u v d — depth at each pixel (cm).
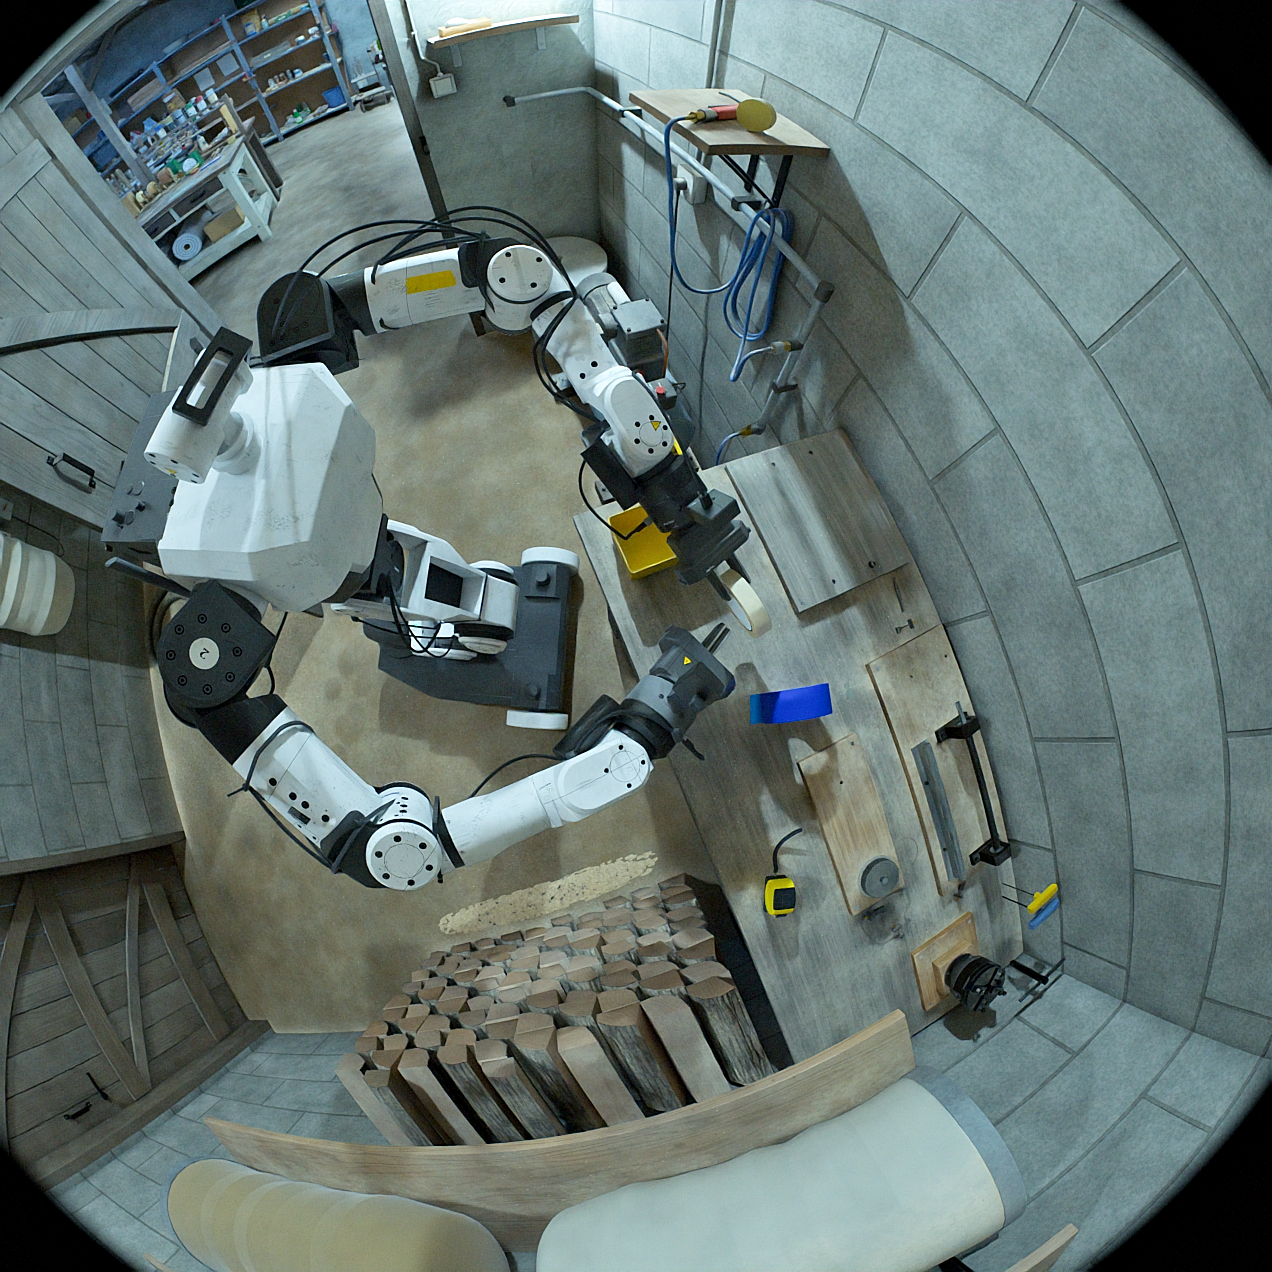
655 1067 71.9
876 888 66.0
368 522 58.0
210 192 156.4
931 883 70.9
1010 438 49.4
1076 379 34.4
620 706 57.7
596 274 125.7
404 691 164.0
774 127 47.8
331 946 144.7
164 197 144.9
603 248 163.5
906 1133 25.7
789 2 26.2
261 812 154.6
